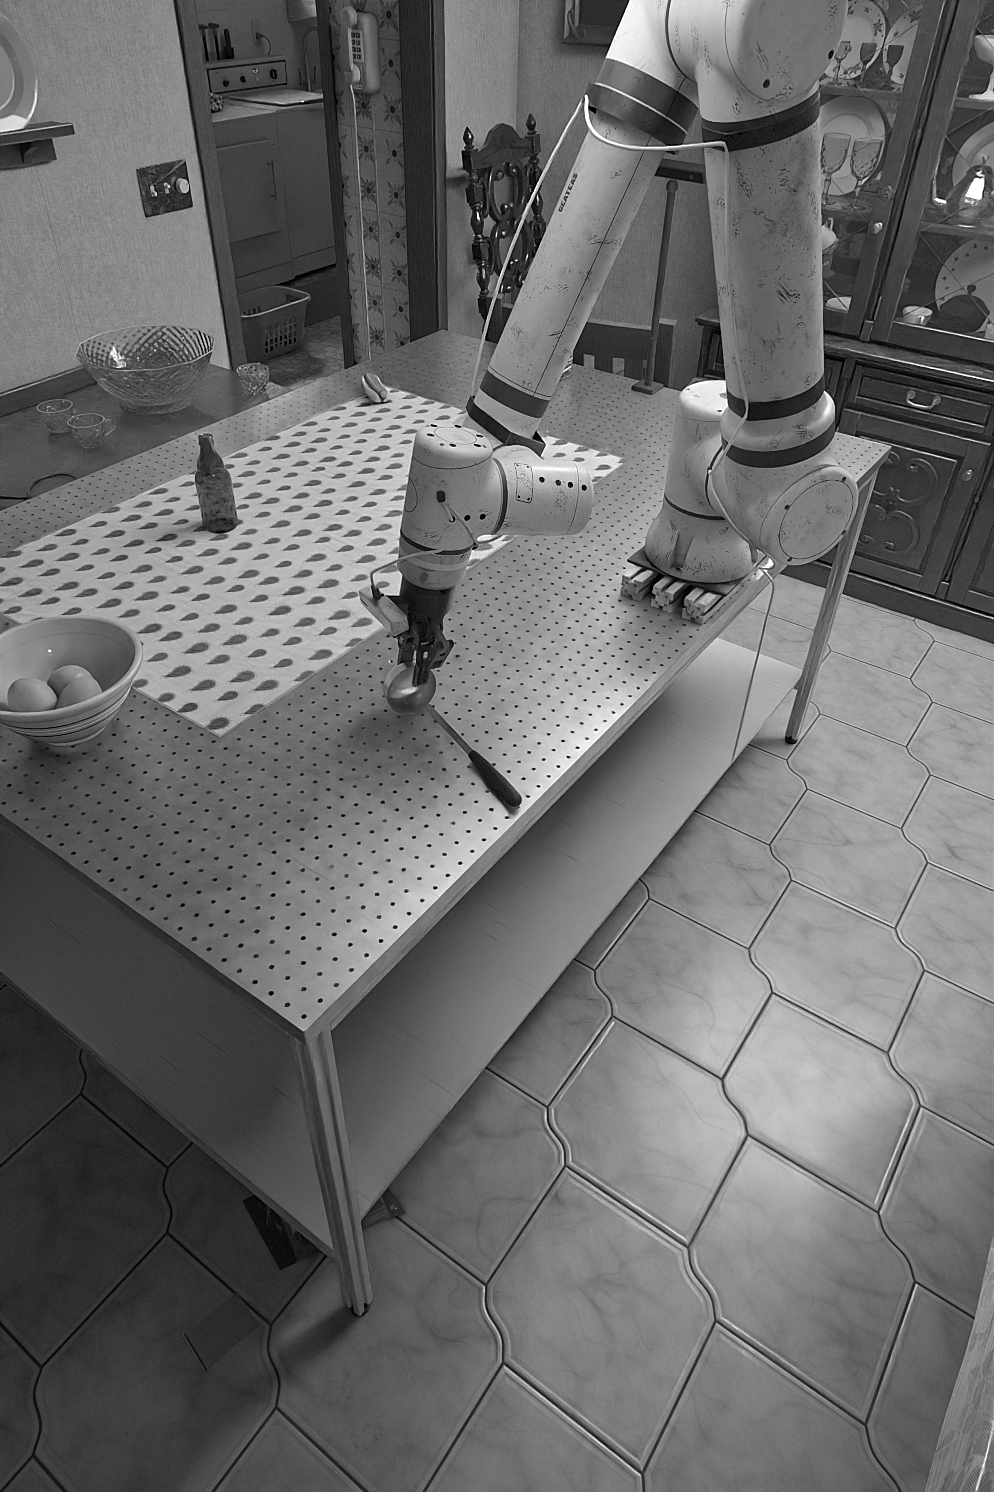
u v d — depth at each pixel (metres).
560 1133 1.870
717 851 2.442
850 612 3.296
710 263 3.474
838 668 3.048
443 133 3.305
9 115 2.136
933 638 3.185
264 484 2.010
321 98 5.775
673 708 2.510
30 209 2.297
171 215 2.604
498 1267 1.683
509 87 3.509
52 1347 1.578
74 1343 1.583
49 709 1.348
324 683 1.498
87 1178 1.788
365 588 1.333
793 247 1.159
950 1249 1.718
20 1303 1.627
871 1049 2.020
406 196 3.471
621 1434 1.500
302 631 1.603
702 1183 1.800
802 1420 1.518
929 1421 1.520
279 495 1.973
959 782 2.653
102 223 2.456
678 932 2.245
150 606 1.652
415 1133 1.625
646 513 1.942
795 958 2.194
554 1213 1.754
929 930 2.261
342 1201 1.339
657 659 1.561
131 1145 1.837
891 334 2.925
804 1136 1.873
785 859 2.425
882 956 2.202
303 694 1.476
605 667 1.542
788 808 2.564
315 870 1.206
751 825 2.514
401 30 3.152
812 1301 1.649
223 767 1.348
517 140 3.454
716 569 1.637
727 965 2.176
